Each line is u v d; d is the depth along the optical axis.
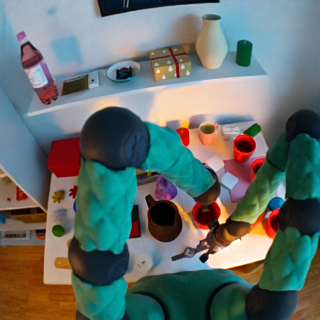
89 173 0.331
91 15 0.756
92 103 1.094
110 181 0.327
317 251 1.452
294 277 0.374
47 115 1.112
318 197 0.398
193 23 0.822
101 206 0.335
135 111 1.165
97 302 0.361
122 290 0.388
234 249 0.897
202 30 0.759
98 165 0.323
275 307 0.367
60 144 1.164
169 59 0.826
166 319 0.538
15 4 0.650
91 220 0.336
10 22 0.702
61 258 0.949
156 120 1.228
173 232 0.855
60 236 0.982
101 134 0.313
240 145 1.135
